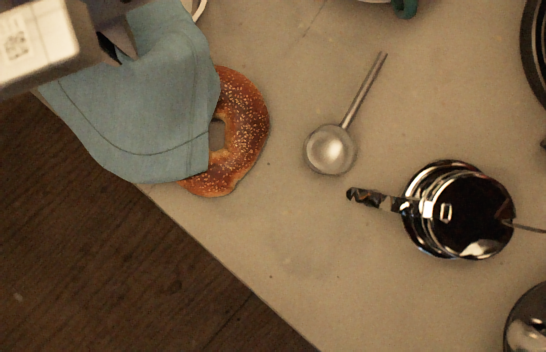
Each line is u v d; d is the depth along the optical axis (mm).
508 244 615
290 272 615
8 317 1504
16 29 261
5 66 262
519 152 618
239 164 595
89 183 1514
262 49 621
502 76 620
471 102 620
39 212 1512
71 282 1507
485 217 574
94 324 1504
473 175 576
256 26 622
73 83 545
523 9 622
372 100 620
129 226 1511
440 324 613
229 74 595
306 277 615
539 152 618
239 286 1506
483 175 576
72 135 1517
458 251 574
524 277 614
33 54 258
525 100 620
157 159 548
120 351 1502
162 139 534
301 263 615
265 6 623
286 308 614
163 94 492
